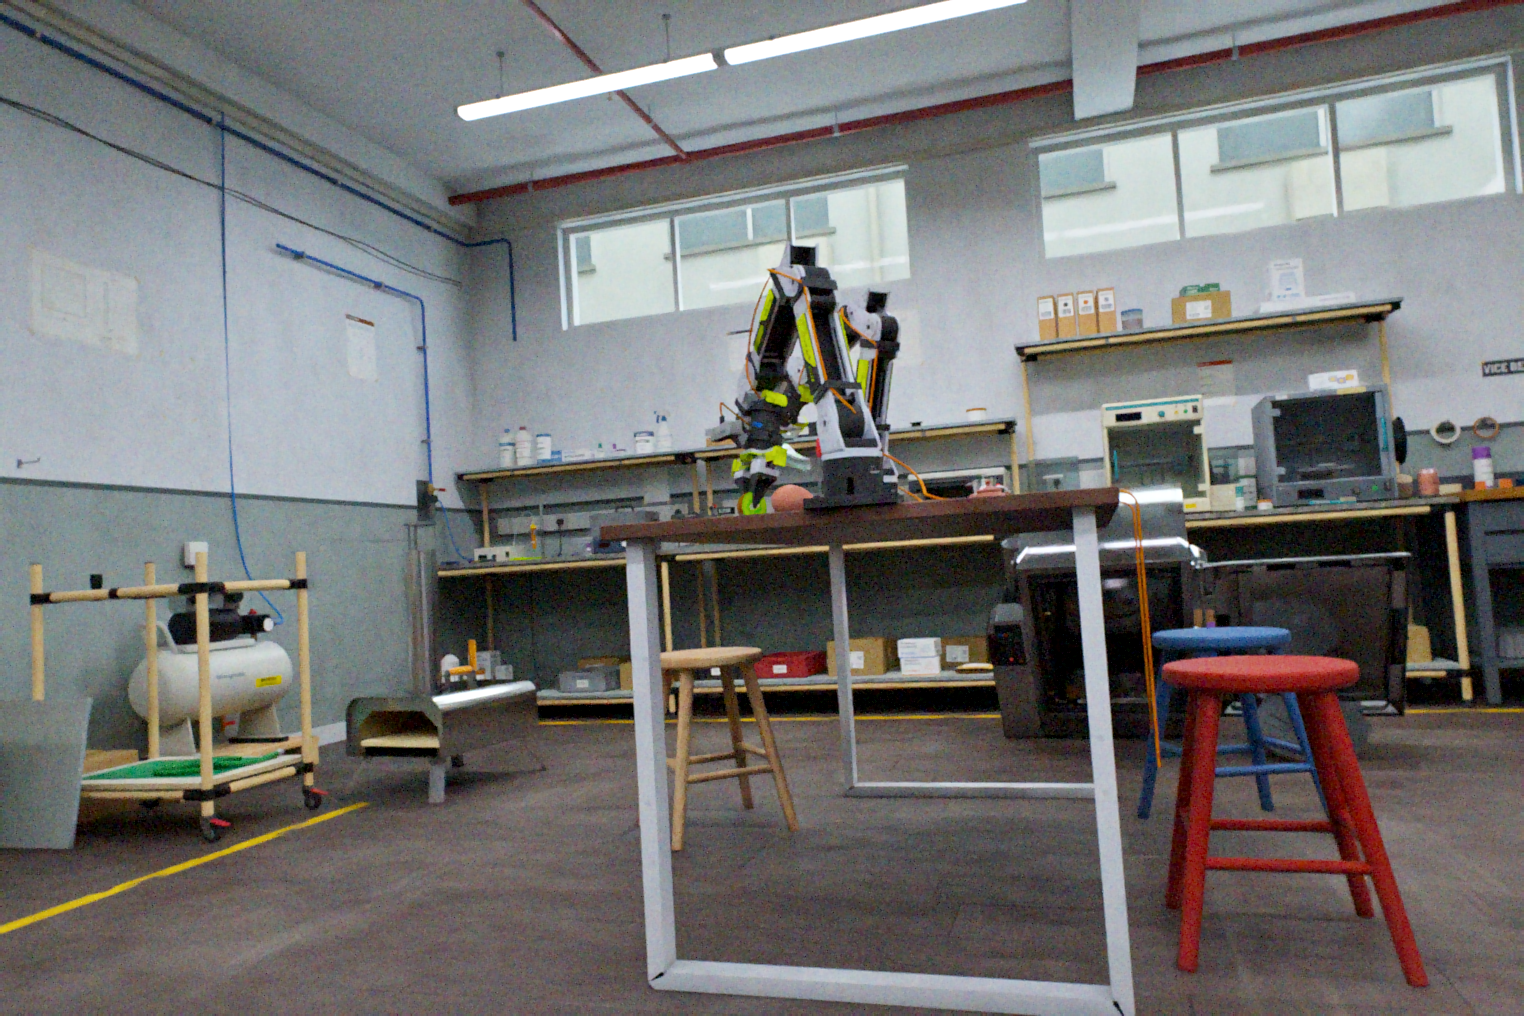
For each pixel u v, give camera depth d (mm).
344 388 5084
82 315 3790
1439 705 4053
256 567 4471
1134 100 5125
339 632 4925
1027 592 3476
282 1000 1754
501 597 6077
